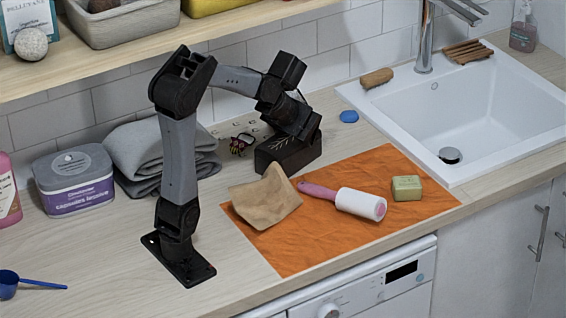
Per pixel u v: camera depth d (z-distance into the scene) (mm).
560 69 2583
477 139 2640
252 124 2410
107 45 1922
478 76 2613
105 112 2241
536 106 2516
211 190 2199
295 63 2071
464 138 2645
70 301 1919
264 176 2086
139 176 2144
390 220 2092
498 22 2757
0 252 2045
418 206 2127
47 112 2162
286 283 1957
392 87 2499
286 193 2101
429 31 2478
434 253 2138
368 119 2397
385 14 2524
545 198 2303
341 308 2069
